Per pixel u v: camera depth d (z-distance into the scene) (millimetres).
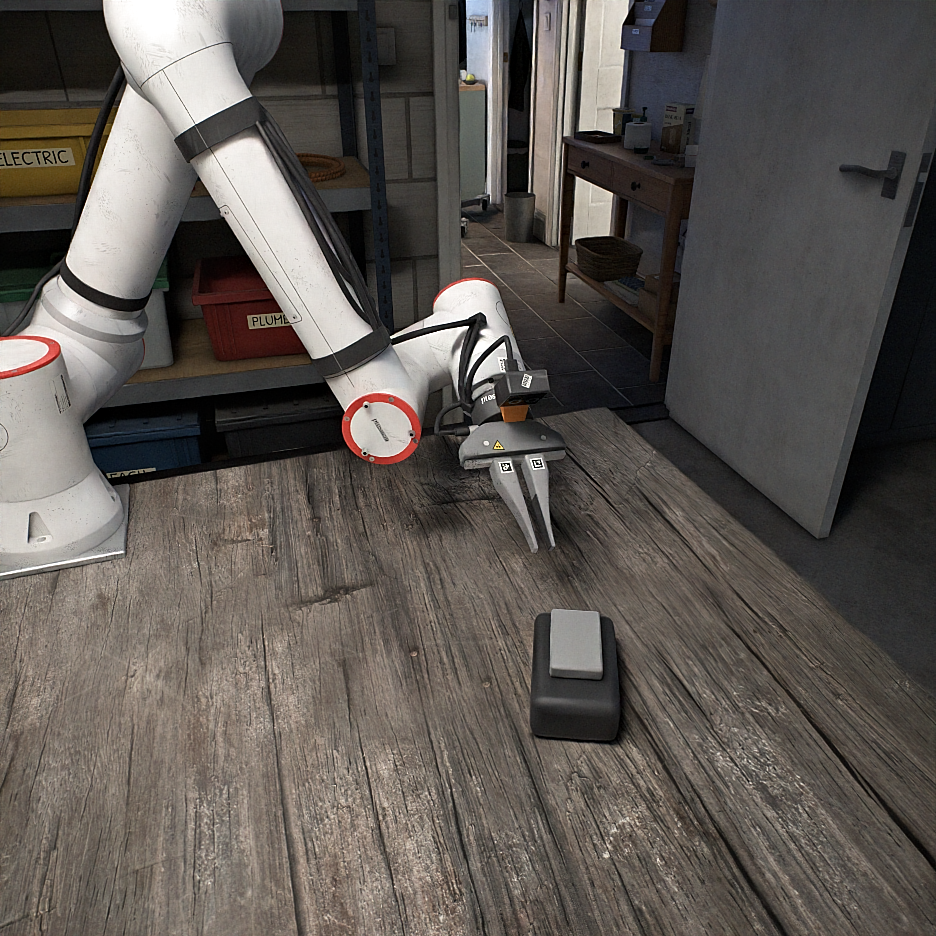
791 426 2311
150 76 645
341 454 1083
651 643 761
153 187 818
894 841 583
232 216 701
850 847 578
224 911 539
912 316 2520
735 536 914
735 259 2436
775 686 713
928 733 668
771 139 2200
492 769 637
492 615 797
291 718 683
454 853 574
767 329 2344
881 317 1951
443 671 730
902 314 2504
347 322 748
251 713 688
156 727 675
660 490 1000
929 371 2656
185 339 2146
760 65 2196
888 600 2063
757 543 902
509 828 591
